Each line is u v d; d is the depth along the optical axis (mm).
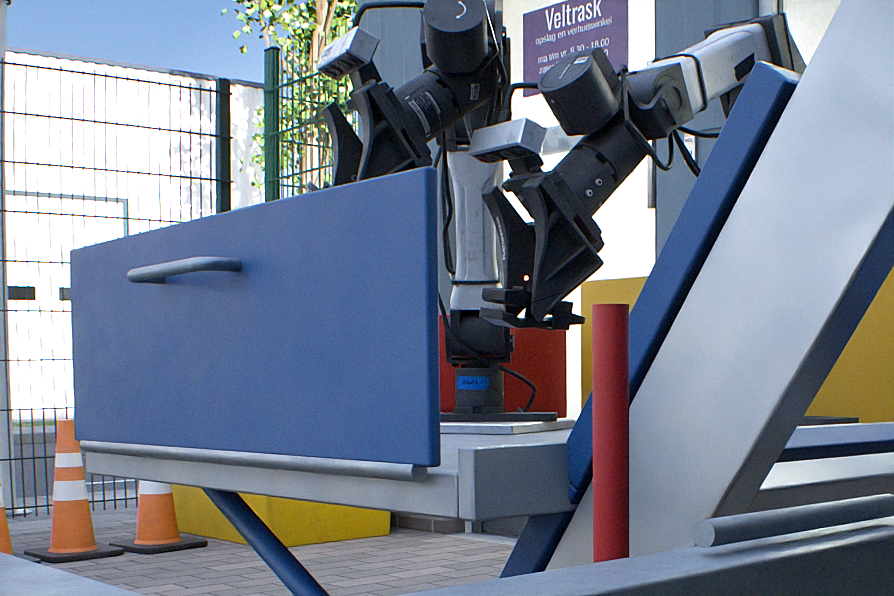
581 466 911
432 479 886
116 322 1211
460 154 1394
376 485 936
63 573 726
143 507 4041
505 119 1060
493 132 1051
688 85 1159
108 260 1214
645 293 851
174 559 3835
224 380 1059
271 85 5110
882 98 710
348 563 3748
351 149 1112
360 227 896
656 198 3741
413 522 4528
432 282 849
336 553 3963
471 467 854
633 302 1802
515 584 571
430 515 894
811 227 755
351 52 1020
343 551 4008
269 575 3520
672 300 836
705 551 676
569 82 1042
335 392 937
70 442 3844
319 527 4190
